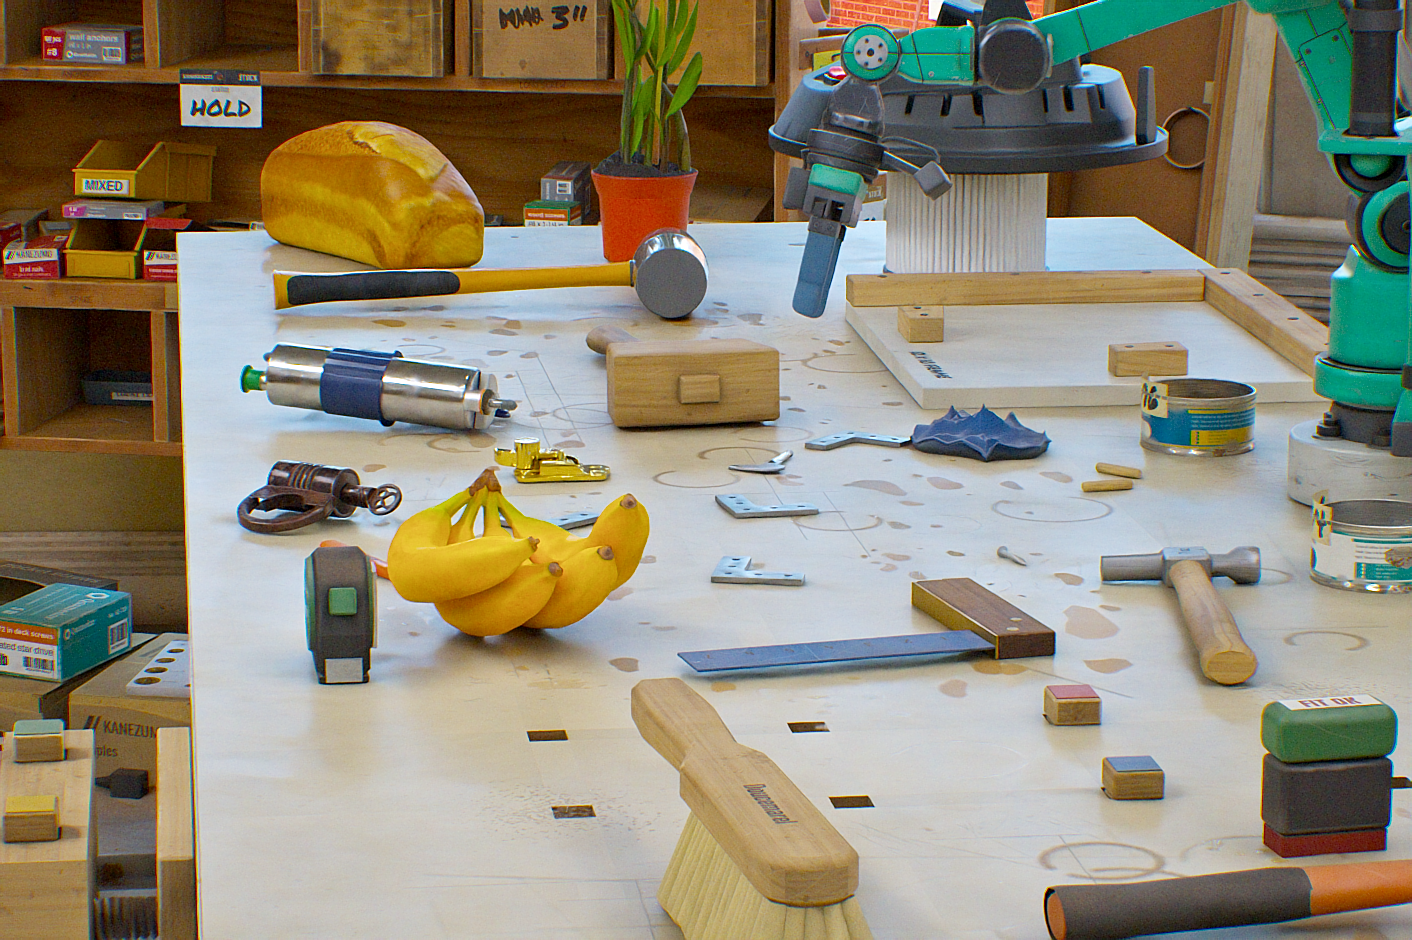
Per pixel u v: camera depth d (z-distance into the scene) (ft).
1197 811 7.132
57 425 17.426
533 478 9.759
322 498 9.286
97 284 16.989
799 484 9.764
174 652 17.619
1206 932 6.483
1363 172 8.354
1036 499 9.610
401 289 12.051
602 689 7.918
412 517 8.450
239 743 7.535
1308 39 9.351
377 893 6.664
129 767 17.111
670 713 6.820
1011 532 9.268
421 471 9.895
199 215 17.875
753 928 6.087
